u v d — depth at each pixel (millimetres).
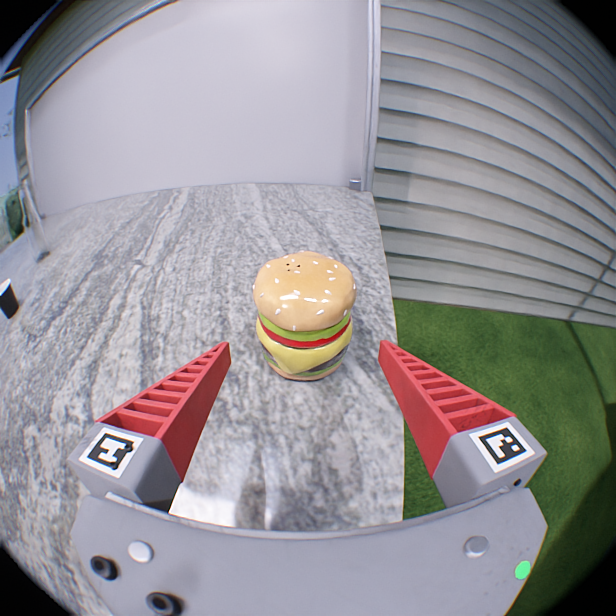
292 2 317
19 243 592
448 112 841
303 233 434
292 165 656
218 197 607
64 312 272
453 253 1305
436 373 106
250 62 461
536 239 1109
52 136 544
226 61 457
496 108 738
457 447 60
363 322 275
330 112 545
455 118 849
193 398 92
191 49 418
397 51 693
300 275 179
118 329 255
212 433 177
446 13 451
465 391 89
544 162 814
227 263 361
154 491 51
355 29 368
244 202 565
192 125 592
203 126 594
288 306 167
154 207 591
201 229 455
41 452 115
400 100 863
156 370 218
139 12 241
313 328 173
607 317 1238
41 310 272
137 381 206
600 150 535
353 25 360
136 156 656
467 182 1037
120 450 53
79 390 185
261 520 128
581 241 987
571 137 625
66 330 246
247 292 311
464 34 514
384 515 130
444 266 1370
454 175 1035
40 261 414
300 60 453
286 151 631
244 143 625
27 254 470
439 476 66
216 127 596
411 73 759
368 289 319
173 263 364
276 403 202
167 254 386
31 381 172
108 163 669
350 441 177
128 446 54
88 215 641
